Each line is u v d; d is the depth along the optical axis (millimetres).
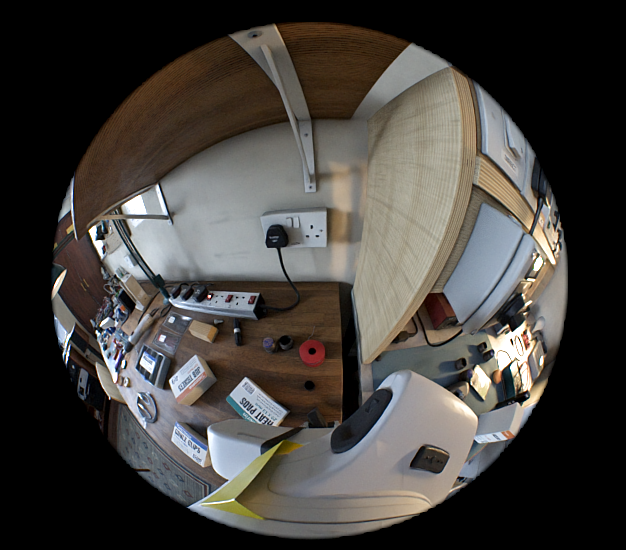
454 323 259
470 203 54
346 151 218
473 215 58
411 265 121
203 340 326
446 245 77
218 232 369
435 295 301
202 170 238
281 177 268
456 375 186
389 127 94
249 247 402
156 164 118
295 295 434
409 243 122
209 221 343
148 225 330
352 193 282
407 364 249
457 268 90
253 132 190
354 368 877
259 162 242
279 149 223
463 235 72
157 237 374
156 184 225
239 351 309
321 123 178
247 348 316
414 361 250
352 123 170
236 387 221
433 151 53
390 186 143
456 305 90
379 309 210
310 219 295
